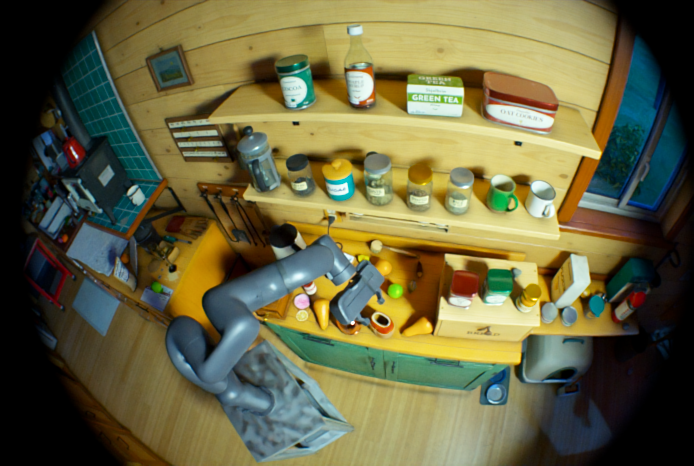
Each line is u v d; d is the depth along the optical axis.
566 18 0.490
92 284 2.461
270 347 1.115
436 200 0.942
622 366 1.475
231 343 0.527
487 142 0.878
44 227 1.983
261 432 0.890
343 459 1.480
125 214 1.328
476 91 0.733
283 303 1.207
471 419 1.557
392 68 0.777
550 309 1.135
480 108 0.675
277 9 0.686
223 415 1.684
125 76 0.942
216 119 0.793
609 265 1.116
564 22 0.501
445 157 0.970
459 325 0.983
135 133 1.185
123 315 2.220
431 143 0.943
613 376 1.455
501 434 1.444
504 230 0.857
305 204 1.000
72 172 1.009
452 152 0.947
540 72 0.643
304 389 1.590
